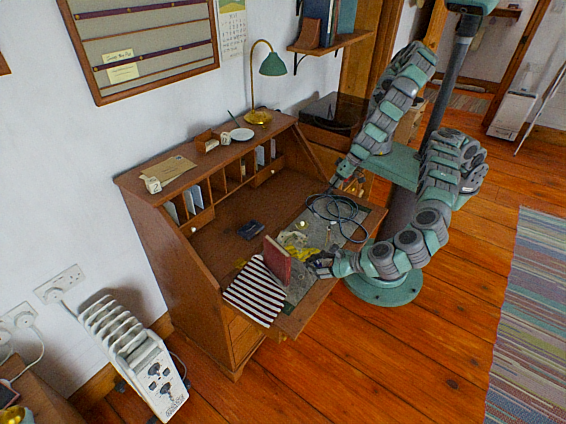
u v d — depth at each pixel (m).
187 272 1.128
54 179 0.943
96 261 1.177
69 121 0.914
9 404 0.895
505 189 2.802
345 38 1.741
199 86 1.246
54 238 1.013
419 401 1.480
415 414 1.438
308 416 1.428
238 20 1.266
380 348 1.675
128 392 1.499
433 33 3.142
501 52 4.372
